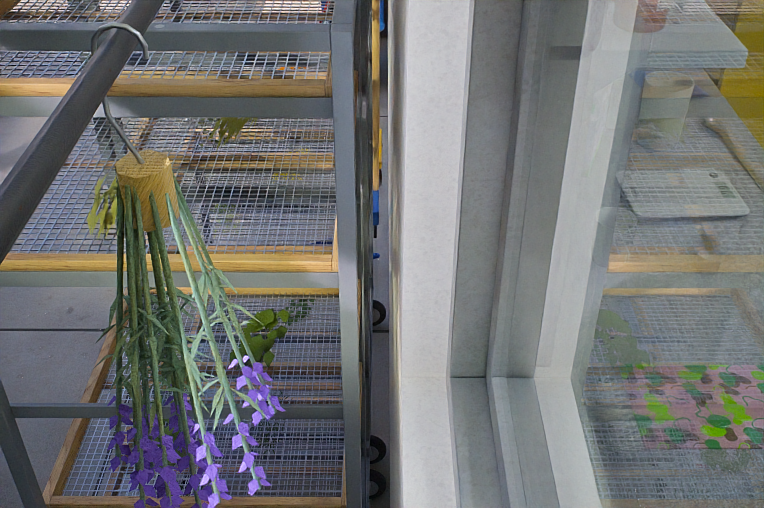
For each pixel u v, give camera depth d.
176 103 0.894
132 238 0.395
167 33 0.830
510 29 0.615
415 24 0.649
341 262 0.991
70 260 1.024
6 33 0.830
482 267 0.740
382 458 2.220
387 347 2.611
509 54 0.626
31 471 1.230
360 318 1.820
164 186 0.389
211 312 2.419
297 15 1.122
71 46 0.838
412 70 0.671
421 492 0.748
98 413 1.166
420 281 0.793
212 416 1.169
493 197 0.698
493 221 0.712
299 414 1.166
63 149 0.280
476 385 0.806
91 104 0.307
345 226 0.962
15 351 2.591
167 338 0.433
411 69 0.670
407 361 0.852
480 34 0.617
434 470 0.767
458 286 0.752
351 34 0.830
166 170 0.388
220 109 0.898
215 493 0.469
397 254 1.136
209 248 1.839
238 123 1.354
